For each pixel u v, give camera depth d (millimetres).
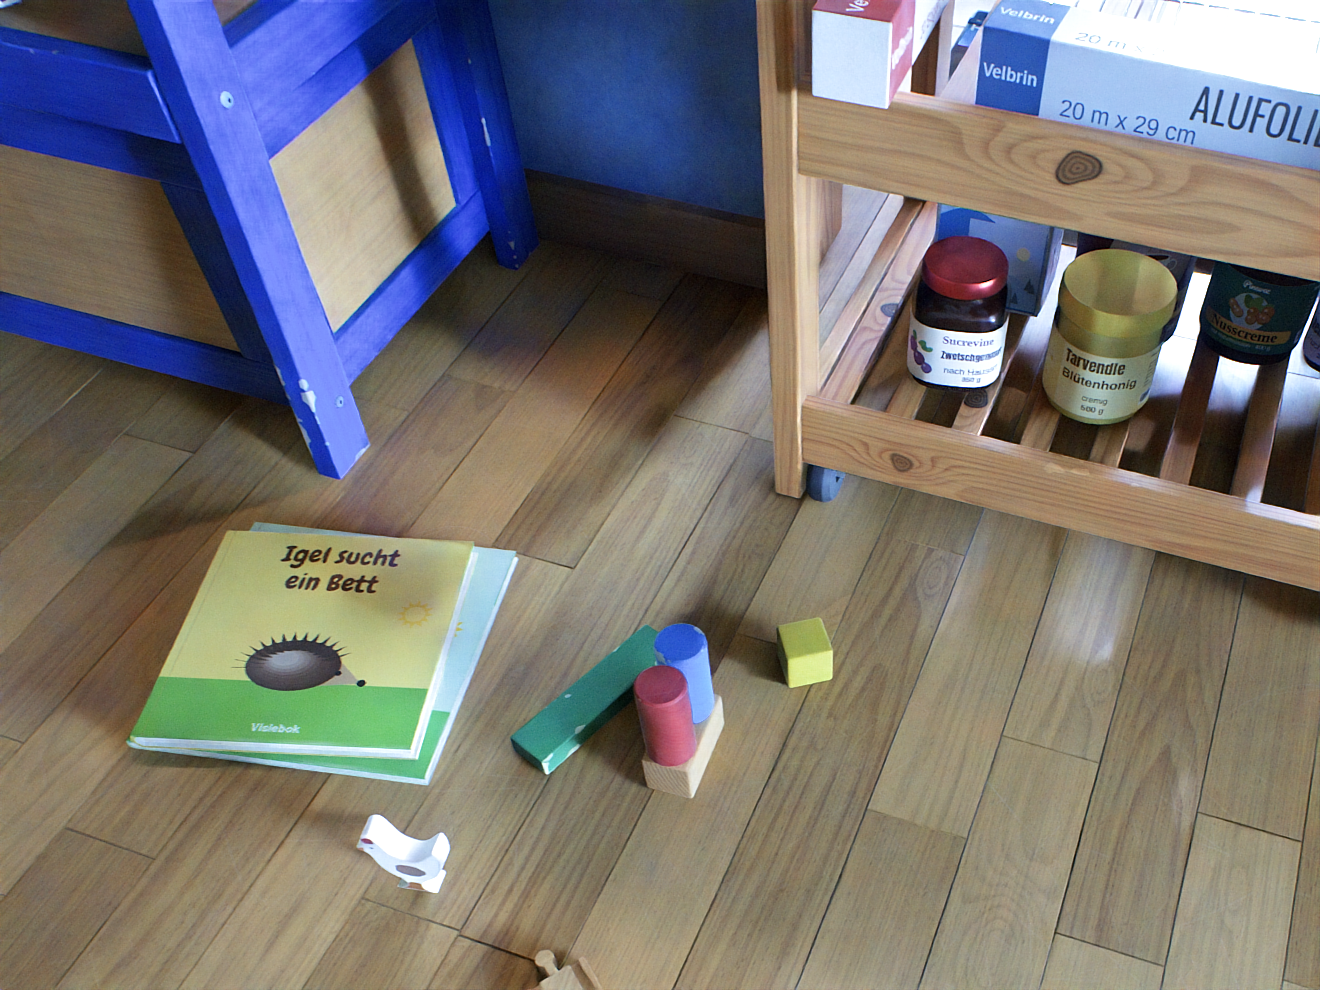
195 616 833
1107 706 831
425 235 1005
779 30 646
